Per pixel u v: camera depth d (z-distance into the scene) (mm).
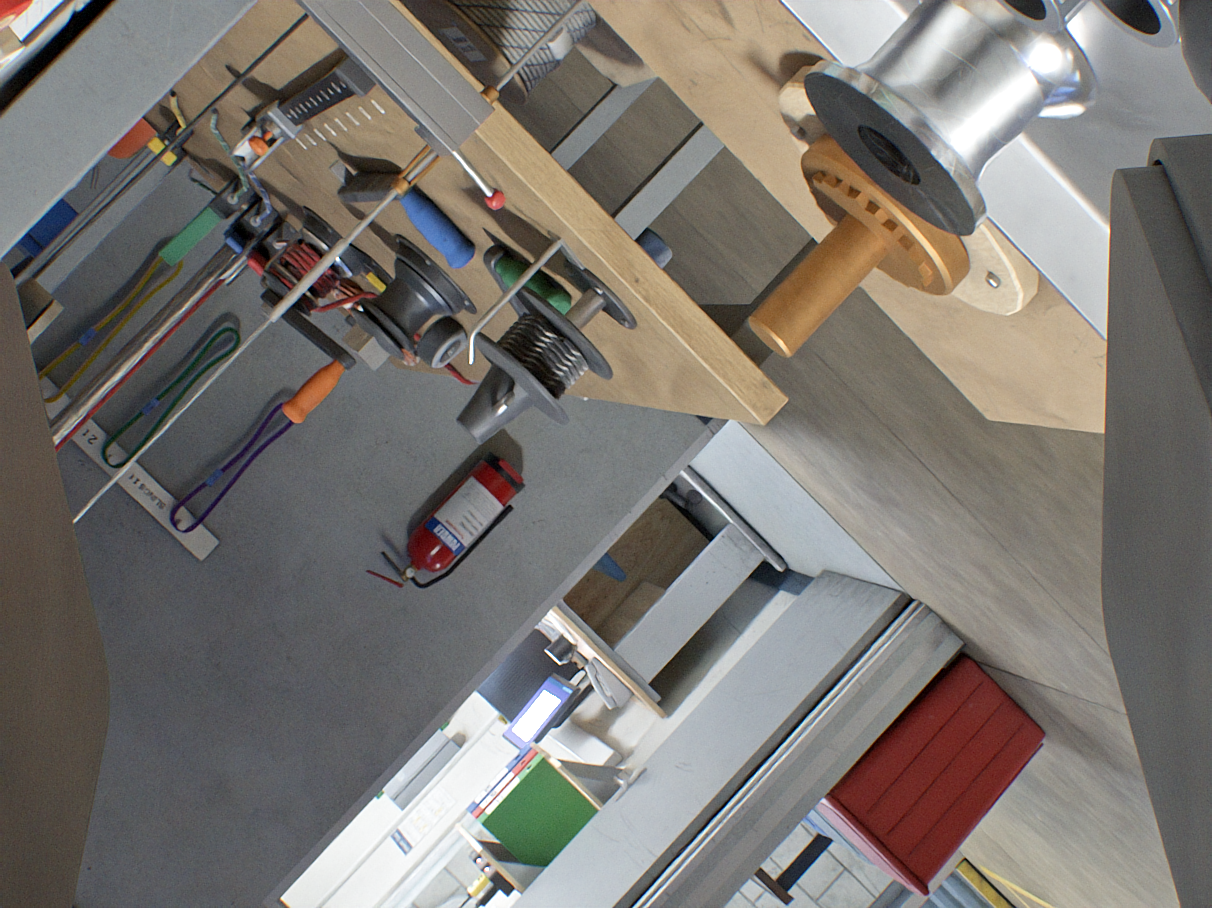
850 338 6357
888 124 1275
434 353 3803
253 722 7949
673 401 2974
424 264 3533
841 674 8469
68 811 138
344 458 7970
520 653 10799
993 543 6961
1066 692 7816
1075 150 1393
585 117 5003
